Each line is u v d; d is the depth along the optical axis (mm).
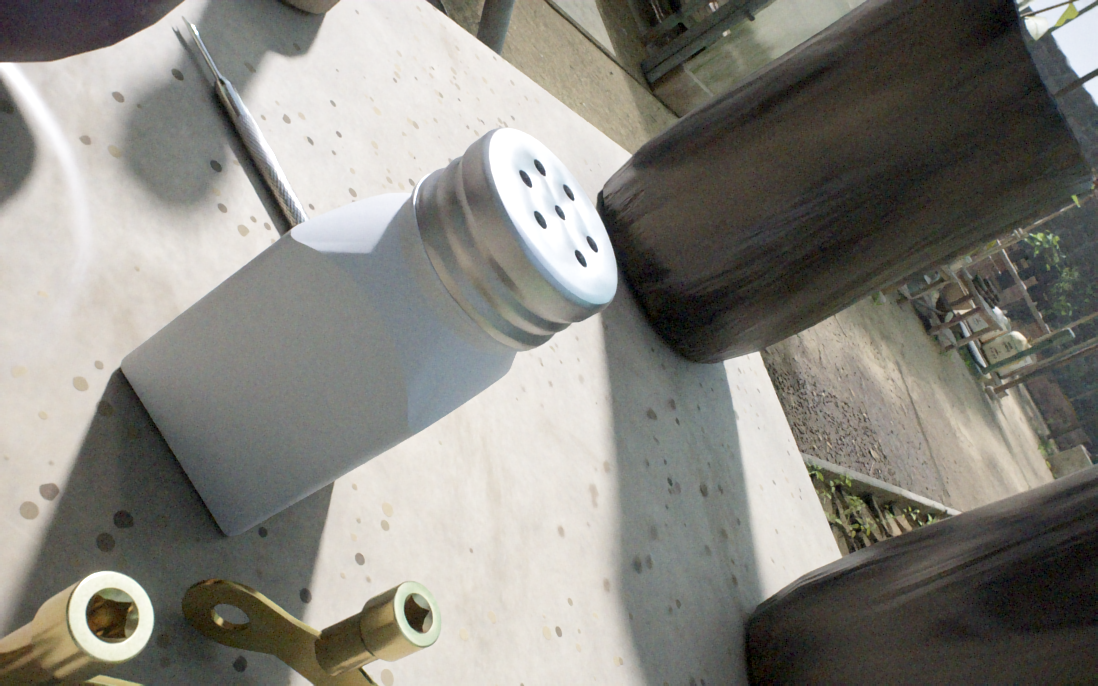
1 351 180
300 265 175
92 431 188
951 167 389
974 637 317
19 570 164
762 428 525
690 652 341
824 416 3675
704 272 437
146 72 251
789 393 3444
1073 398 13000
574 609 294
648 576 342
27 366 183
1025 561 318
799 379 3646
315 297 175
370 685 189
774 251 422
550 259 164
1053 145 375
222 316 185
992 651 310
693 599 362
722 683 349
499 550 278
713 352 467
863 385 4544
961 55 382
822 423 3592
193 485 201
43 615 126
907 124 393
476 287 167
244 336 184
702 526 400
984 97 378
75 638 122
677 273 443
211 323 186
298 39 322
